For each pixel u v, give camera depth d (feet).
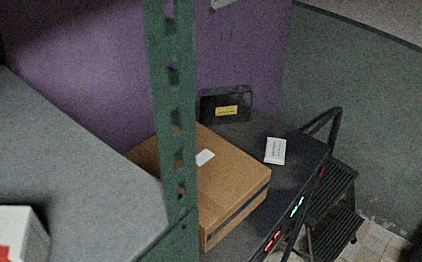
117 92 2.730
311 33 4.812
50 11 1.904
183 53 0.693
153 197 1.064
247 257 2.202
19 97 1.465
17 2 1.683
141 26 2.626
